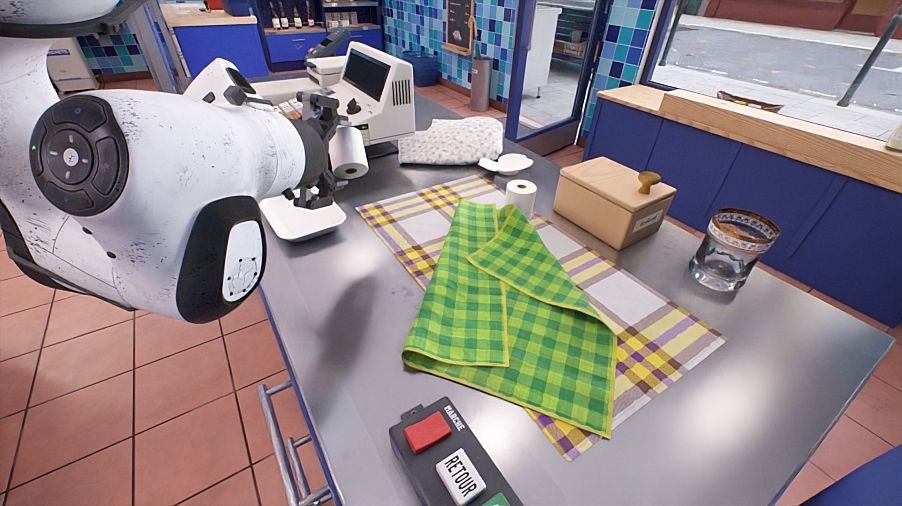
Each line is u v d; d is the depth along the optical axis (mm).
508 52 3600
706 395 401
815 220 1777
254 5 4581
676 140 2197
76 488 1096
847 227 1697
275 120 348
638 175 578
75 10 177
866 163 1576
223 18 2599
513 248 590
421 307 469
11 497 1073
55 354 1453
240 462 1164
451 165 832
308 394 389
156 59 987
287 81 922
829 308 510
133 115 225
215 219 275
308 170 403
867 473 302
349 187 740
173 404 1307
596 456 348
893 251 1599
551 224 653
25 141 251
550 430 365
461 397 391
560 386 402
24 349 1467
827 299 1819
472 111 3941
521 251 582
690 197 2236
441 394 393
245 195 309
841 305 1789
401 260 564
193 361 1446
